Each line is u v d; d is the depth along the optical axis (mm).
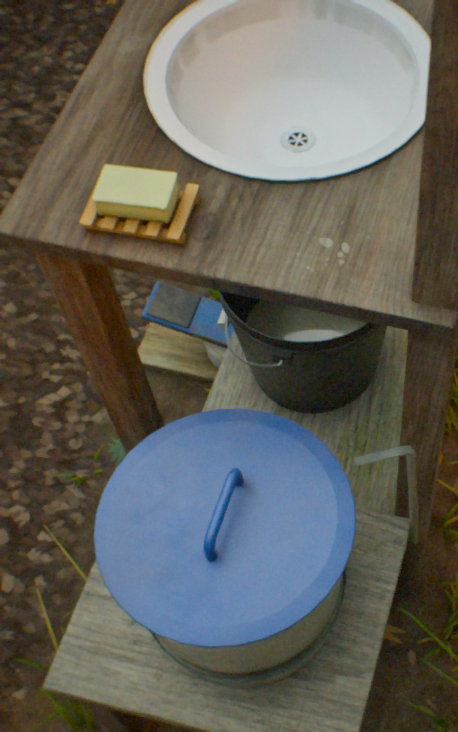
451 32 679
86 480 1793
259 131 1210
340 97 1233
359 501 1516
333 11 1201
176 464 1079
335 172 1039
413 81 1148
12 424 1846
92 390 1888
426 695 1613
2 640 1641
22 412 1860
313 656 1250
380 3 1178
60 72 2326
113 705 1221
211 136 1176
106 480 1794
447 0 657
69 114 1075
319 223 1006
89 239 988
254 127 1211
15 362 1916
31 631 1650
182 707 1221
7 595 1680
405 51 1161
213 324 1835
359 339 1394
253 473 1076
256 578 1015
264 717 1218
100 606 1283
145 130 1065
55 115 2256
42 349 1932
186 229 997
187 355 1914
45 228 993
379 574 1315
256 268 975
